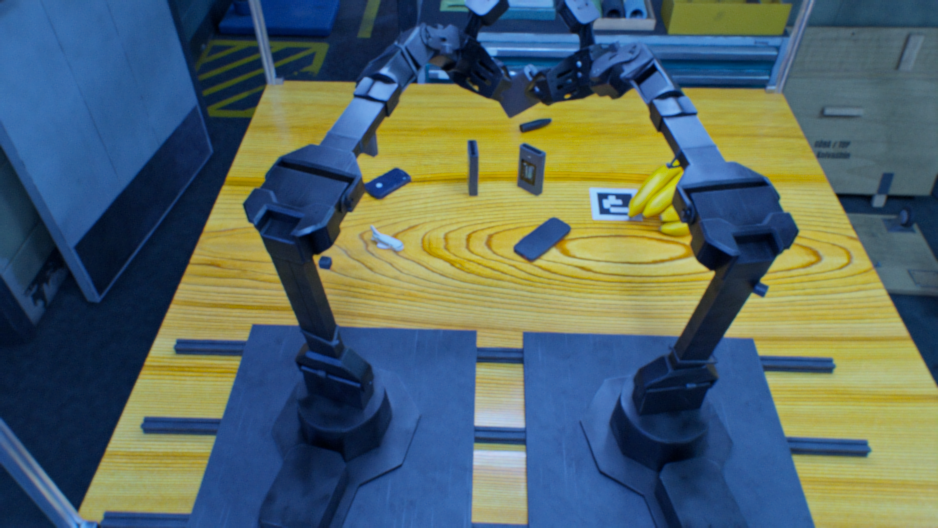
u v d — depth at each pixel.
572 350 1.170
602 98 1.759
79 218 2.343
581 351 1.168
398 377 1.121
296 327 1.205
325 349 0.909
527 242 1.372
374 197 1.490
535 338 1.187
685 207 0.748
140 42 2.528
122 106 2.479
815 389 1.147
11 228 2.297
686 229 1.385
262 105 1.738
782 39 1.911
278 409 1.090
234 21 3.903
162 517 0.976
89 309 2.488
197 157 3.000
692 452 0.983
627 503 0.982
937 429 1.096
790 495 0.991
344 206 0.763
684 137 0.832
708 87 2.018
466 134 1.651
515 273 1.332
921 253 2.646
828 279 1.320
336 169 0.781
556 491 0.994
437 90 1.786
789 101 2.678
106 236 2.489
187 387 1.151
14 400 2.223
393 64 0.899
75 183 2.302
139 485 1.031
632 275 1.328
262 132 1.657
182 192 2.926
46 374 2.292
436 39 0.952
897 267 2.595
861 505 1.009
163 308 2.490
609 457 1.021
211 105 3.403
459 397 1.105
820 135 2.734
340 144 0.815
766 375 1.166
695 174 0.775
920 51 2.649
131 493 1.022
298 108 1.728
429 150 1.607
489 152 1.601
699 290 1.300
